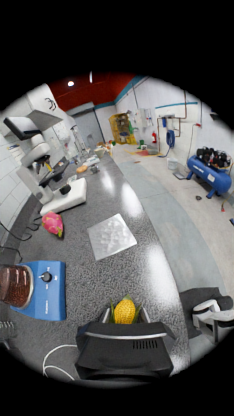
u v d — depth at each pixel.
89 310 0.182
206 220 1.022
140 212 0.297
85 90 2.412
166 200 1.421
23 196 0.497
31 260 0.315
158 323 0.077
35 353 0.109
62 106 3.082
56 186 0.655
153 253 0.219
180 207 1.273
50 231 0.302
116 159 3.054
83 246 0.286
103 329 0.079
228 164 0.677
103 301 0.188
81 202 0.389
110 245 0.264
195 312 0.407
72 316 0.179
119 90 2.011
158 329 0.067
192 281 0.740
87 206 0.387
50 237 0.351
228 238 0.763
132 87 1.341
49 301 0.175
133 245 0.246
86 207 0.385
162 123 1.589
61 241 0.322
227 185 0.762
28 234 0.420
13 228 0.382
